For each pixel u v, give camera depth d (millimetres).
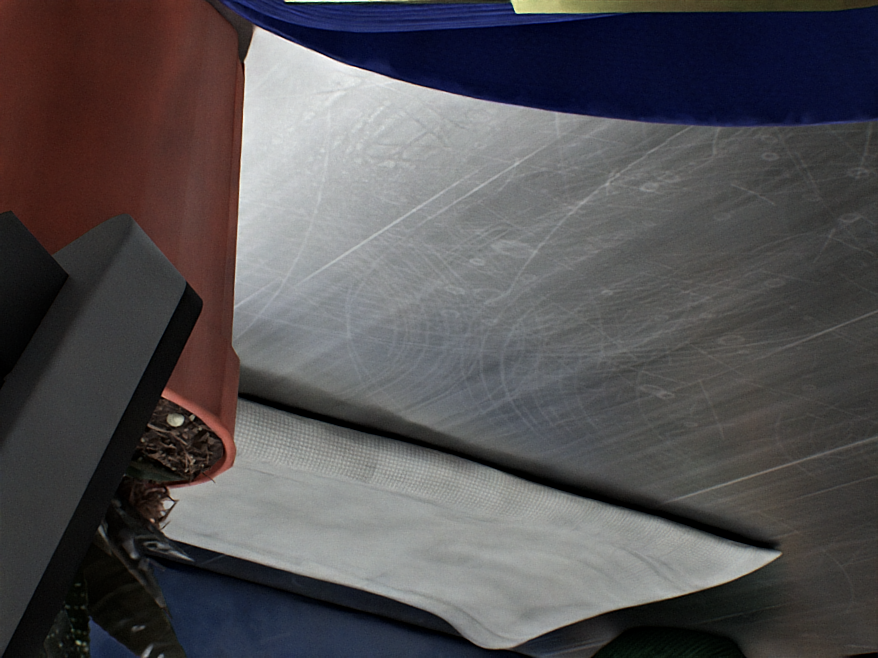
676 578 674
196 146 371
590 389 552
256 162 449
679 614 766
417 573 752
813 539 650
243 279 515
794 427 555
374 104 414
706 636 783
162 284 116
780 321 487
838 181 415
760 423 556
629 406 560
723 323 494
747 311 485
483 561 721
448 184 444
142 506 396
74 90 361
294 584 816
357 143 432
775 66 342
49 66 362
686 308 489
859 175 411
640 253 463
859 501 607
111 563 376
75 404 103
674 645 773
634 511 638
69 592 375
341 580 774
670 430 573
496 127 415
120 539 357
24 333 110
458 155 430
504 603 764
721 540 649
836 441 560
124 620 380
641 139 411
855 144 399
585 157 422
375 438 609
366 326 533
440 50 340
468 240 471
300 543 737
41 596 94
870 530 632
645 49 345
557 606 746
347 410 600
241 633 809
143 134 362
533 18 307
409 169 440
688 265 465
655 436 580
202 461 382
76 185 352
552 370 542
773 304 479
